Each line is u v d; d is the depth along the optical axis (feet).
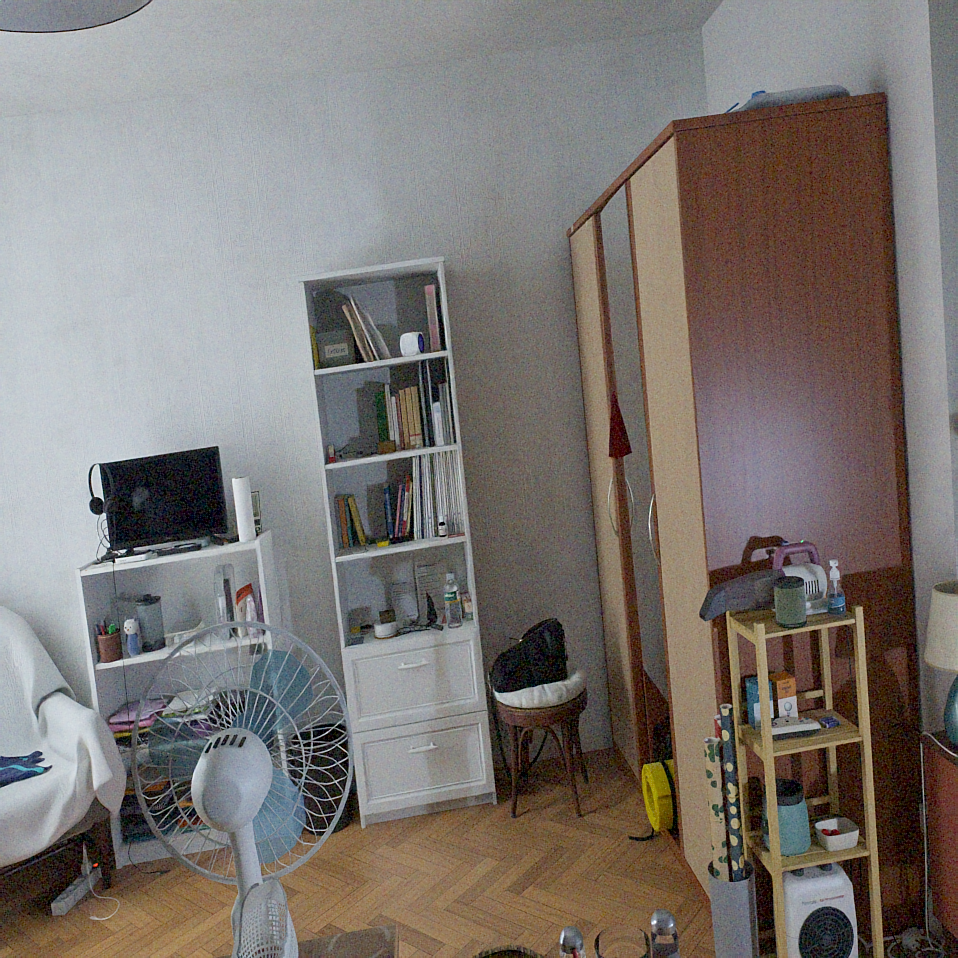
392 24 10.526
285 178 11.899
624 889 9.316
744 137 7.301
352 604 12.335
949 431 7.005
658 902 9.006
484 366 12.306
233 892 10.421
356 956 3.694
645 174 8.220
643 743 11.017
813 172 7.368
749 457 7.520
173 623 12.110
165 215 11.816
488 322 12.262
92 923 10.205
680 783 9.220
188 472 11.430
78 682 12.217
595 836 10.459
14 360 11.813
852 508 7.626
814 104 7.314
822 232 7.414
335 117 11.886
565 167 12.176
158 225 11.819
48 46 9.732
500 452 12.419
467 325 12.243
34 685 11.452
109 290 11.837
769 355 7.463
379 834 11.290
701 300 7.381
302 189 11.927
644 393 9.018
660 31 12.073
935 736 7.029
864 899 7.925
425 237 12.104
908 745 7.841
